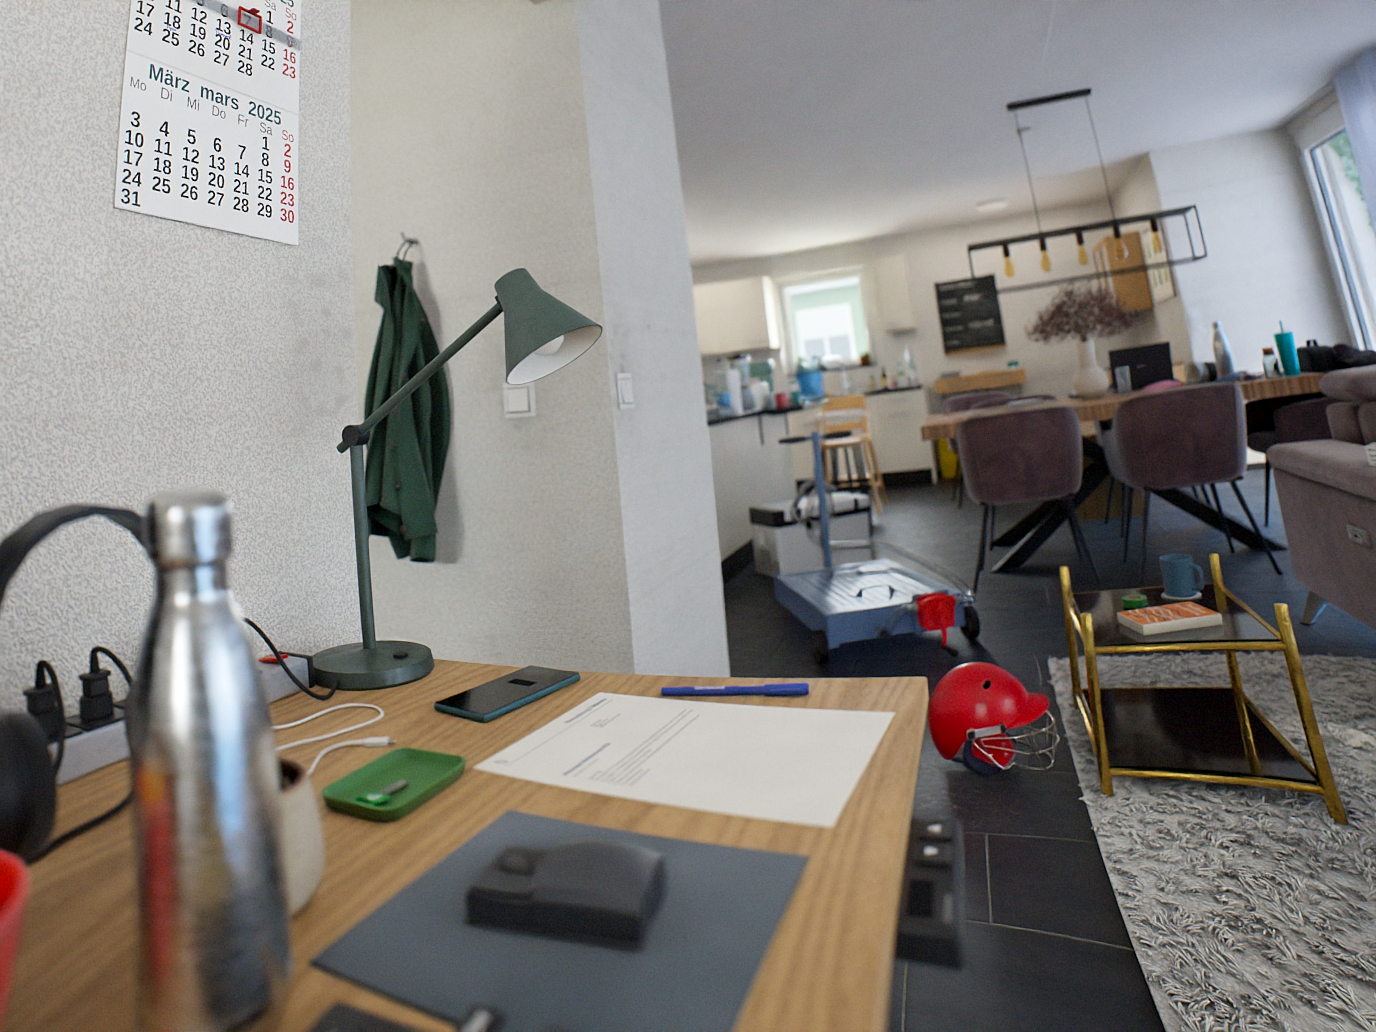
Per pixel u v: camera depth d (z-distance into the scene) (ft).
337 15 4.331
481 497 6.925
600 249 6.921
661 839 1.589
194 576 1.228
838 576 11.206
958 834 1.593
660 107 9.131
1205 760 5.061
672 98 13.107
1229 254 17.474
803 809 1.657
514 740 2.252
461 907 1.377
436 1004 1.119
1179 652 7.486
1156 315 20.602
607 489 6.455
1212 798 4.898
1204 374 11.898
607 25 8.086
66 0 2.837
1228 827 4.624
